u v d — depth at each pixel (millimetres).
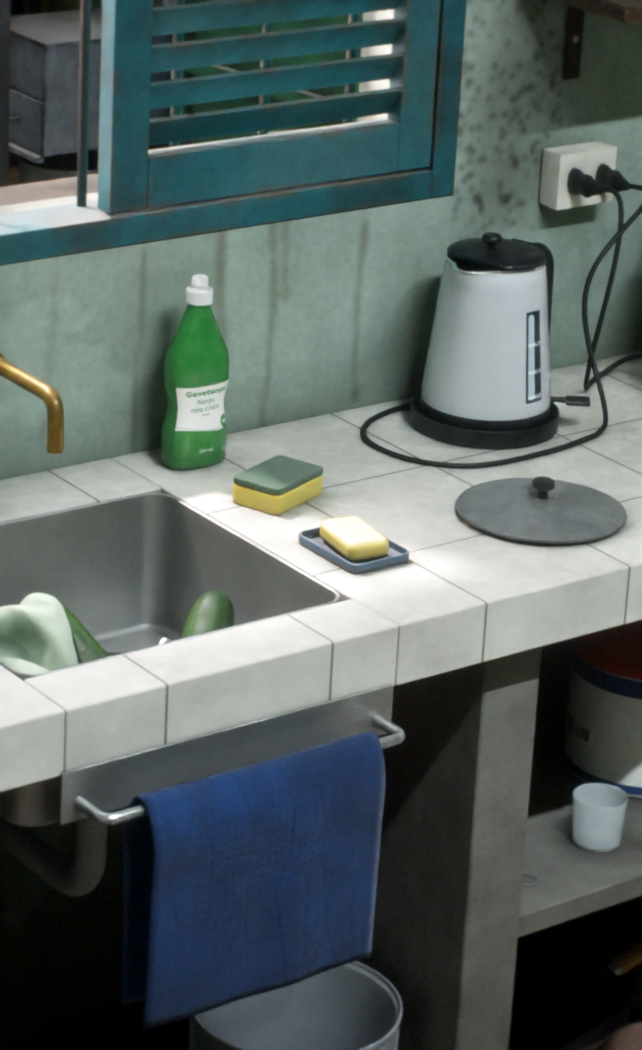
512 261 3611
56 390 3484
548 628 3290
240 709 3058
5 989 3725
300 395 3706
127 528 3458
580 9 3770
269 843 3038
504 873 3433
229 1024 3571
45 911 3724
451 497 3497
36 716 2906
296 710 3101
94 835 3321
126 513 3450
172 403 3506
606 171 3820
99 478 3491
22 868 3680
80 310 3468
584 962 3999
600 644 3796
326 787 3063
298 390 3701
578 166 3809
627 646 3795
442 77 3678
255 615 3359
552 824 3716
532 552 3357
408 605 3202
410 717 3437
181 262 3533
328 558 3298
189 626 3297
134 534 3467
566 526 3394
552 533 3380
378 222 3693
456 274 3607
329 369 3720
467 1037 3484
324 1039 3603
